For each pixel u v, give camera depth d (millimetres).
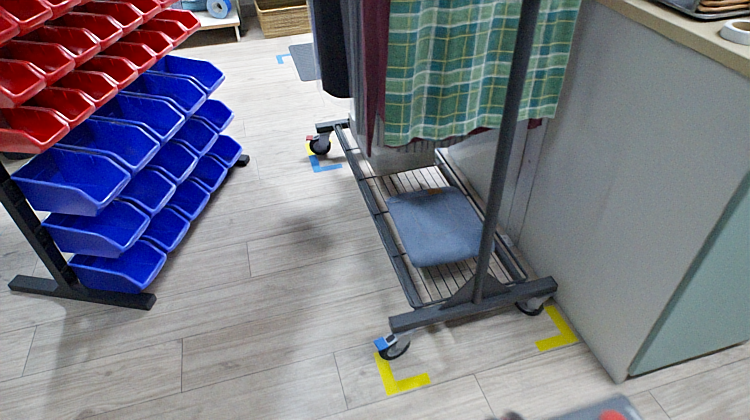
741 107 823
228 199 1958
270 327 1481
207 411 1282
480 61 1024
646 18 967
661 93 978
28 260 1716
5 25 1046
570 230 1381
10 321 1516
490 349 1409
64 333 1478
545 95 1138
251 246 1750
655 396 1292
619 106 1098
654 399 1285
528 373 1349
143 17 1454
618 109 1103
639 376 1336
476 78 1048
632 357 1230
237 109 2522
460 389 1316
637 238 1127
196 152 1746
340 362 1386
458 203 1586
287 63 2946
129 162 1520
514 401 1288
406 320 1301
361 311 1521
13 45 1211
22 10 1136
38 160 1347
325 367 1374
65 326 1497
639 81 1027
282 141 2280
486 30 980
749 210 888
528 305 1459
